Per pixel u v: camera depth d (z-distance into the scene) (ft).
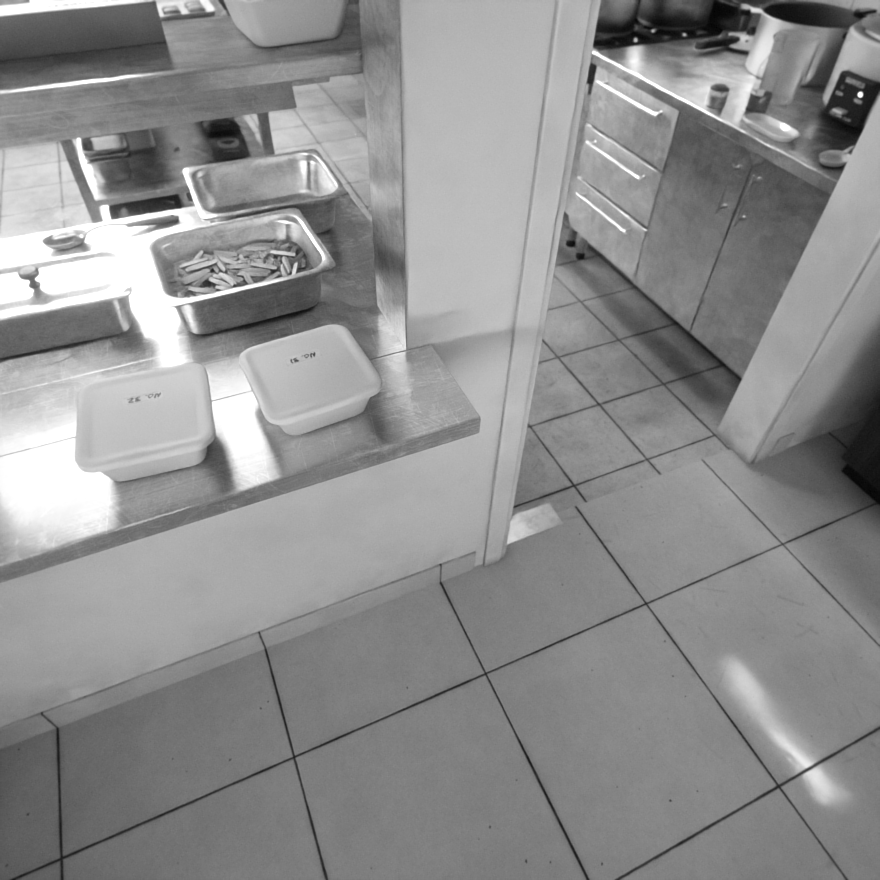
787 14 7.749
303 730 5.209
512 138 3.277
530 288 3.983
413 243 3.463
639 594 6.117
